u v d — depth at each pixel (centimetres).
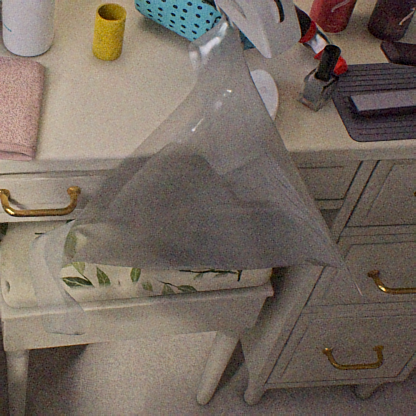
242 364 162.8
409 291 117.7
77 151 95.6
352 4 106.7
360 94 102.3
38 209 98.5
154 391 158.7
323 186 103.6
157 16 106.4
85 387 158.9
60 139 96.8
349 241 113.9
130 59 106.0
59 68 104.6
